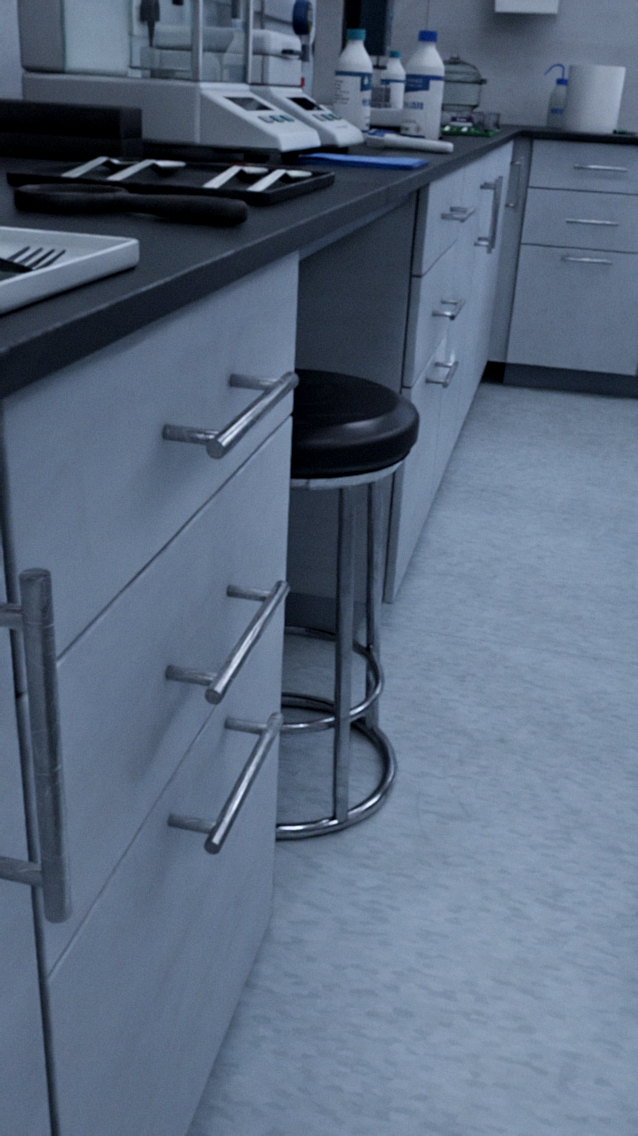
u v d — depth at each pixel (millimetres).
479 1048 1128
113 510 555
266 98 1549
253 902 1054
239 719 846
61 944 570
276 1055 1107
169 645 679
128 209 758
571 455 3028
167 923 764
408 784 1551
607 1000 1197
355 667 1857
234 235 691
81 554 523
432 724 1702
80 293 482
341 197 967
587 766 1616
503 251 3518
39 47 1258
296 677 1815
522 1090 1083
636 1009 1187
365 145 1880
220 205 725
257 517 853
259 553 876
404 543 1926
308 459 1207
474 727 1700
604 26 3695
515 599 2141
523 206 3448
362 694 1775
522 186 3424
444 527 2477
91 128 1172
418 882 1360
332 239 1115
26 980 531
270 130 1242
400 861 1395
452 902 1330
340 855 1400
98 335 460
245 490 806
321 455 1208
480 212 2518
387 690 1791
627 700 1801
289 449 929
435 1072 1097
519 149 3382
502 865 1398
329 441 1209
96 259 504
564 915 1319
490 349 3658
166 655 676
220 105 1240
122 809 635
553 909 1327
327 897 1326
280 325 838
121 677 602
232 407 741
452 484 2752
